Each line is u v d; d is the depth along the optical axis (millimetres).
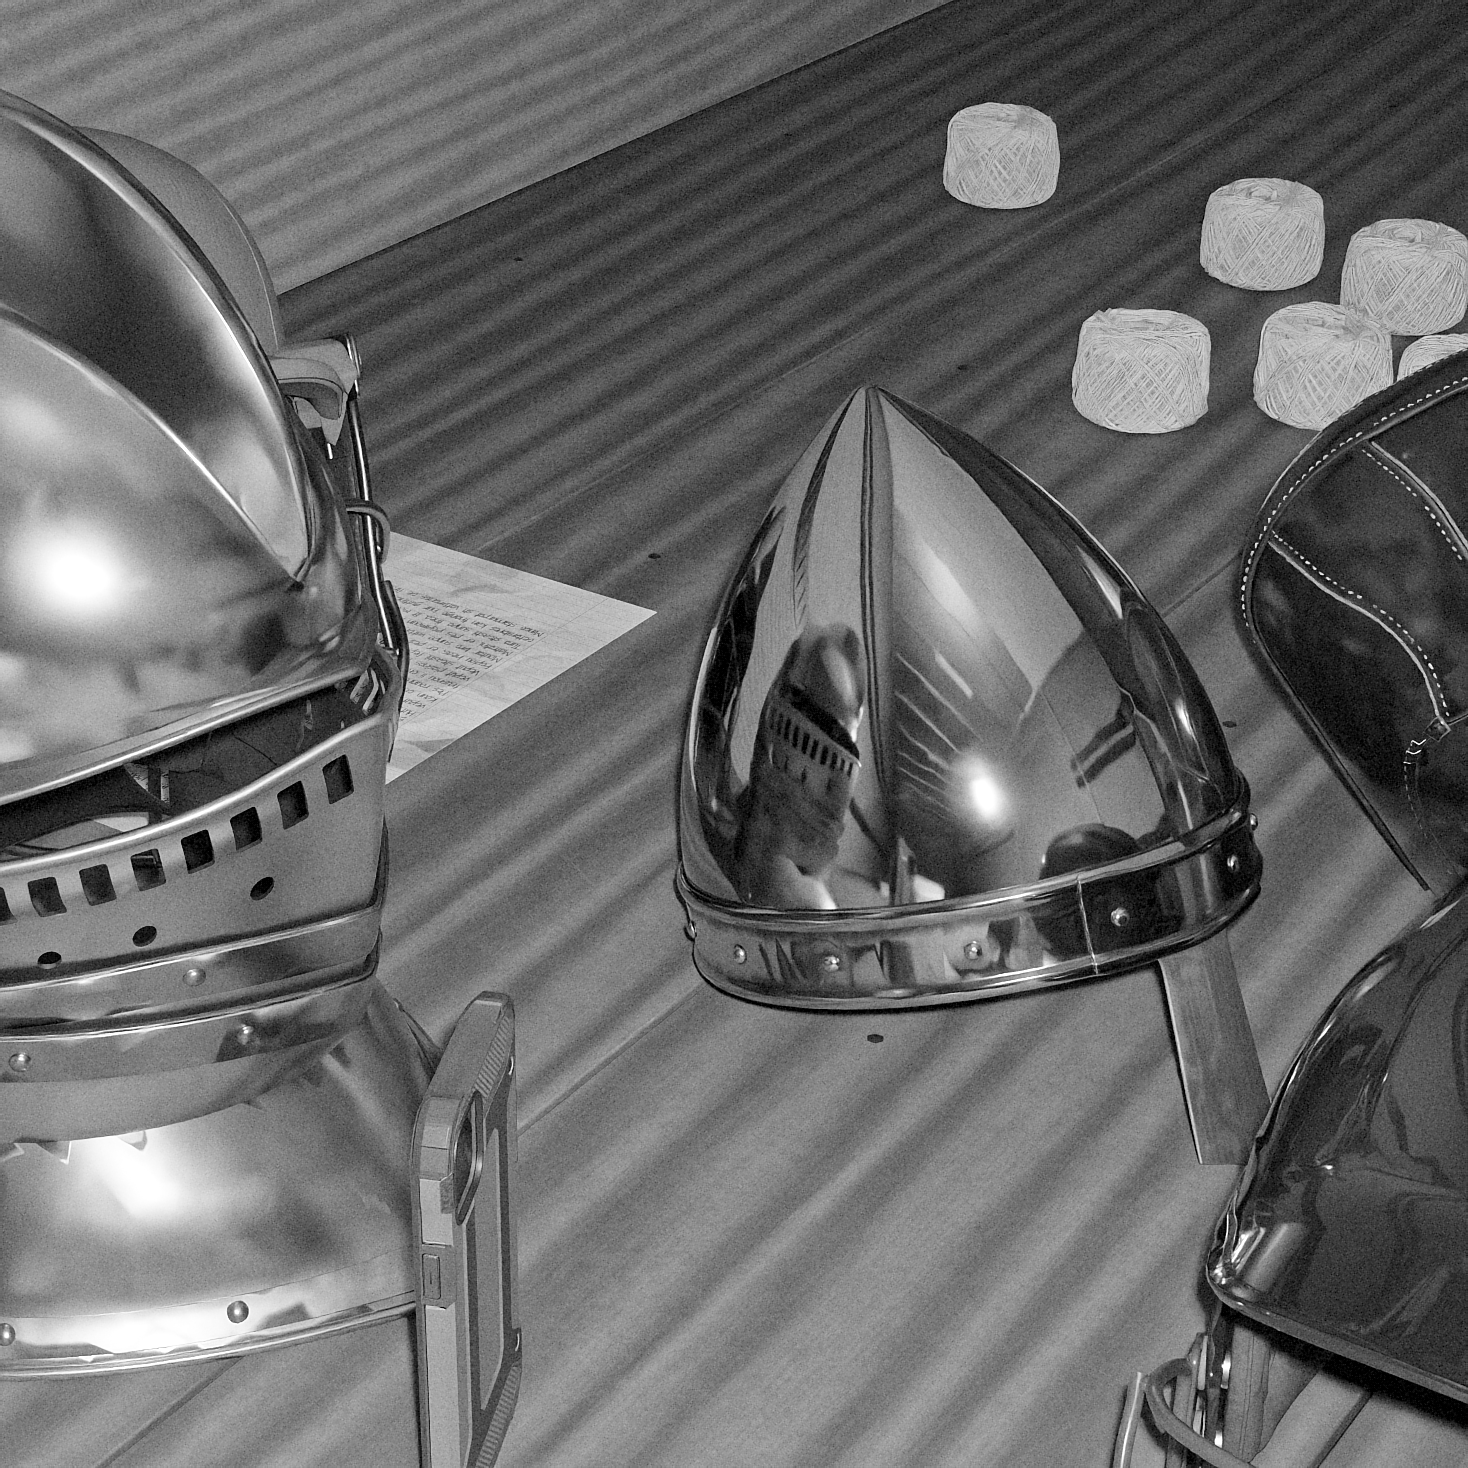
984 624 1104
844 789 1108
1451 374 1208
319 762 977
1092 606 1121
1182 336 1702
